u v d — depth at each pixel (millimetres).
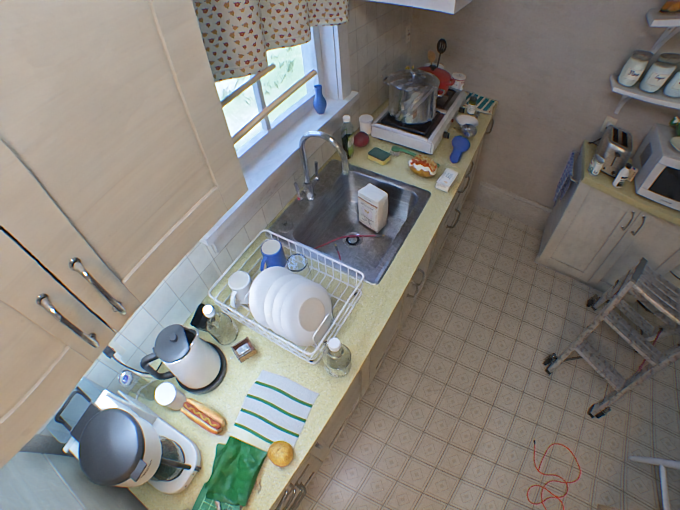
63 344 469
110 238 499
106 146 433
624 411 1619
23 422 427
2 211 325
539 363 1888
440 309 2170
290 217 1467
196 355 942
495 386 1842
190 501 836
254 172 1274
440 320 2125
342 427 1586
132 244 544
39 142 342
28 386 426
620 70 1398
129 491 906
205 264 1196
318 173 1626
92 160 421
